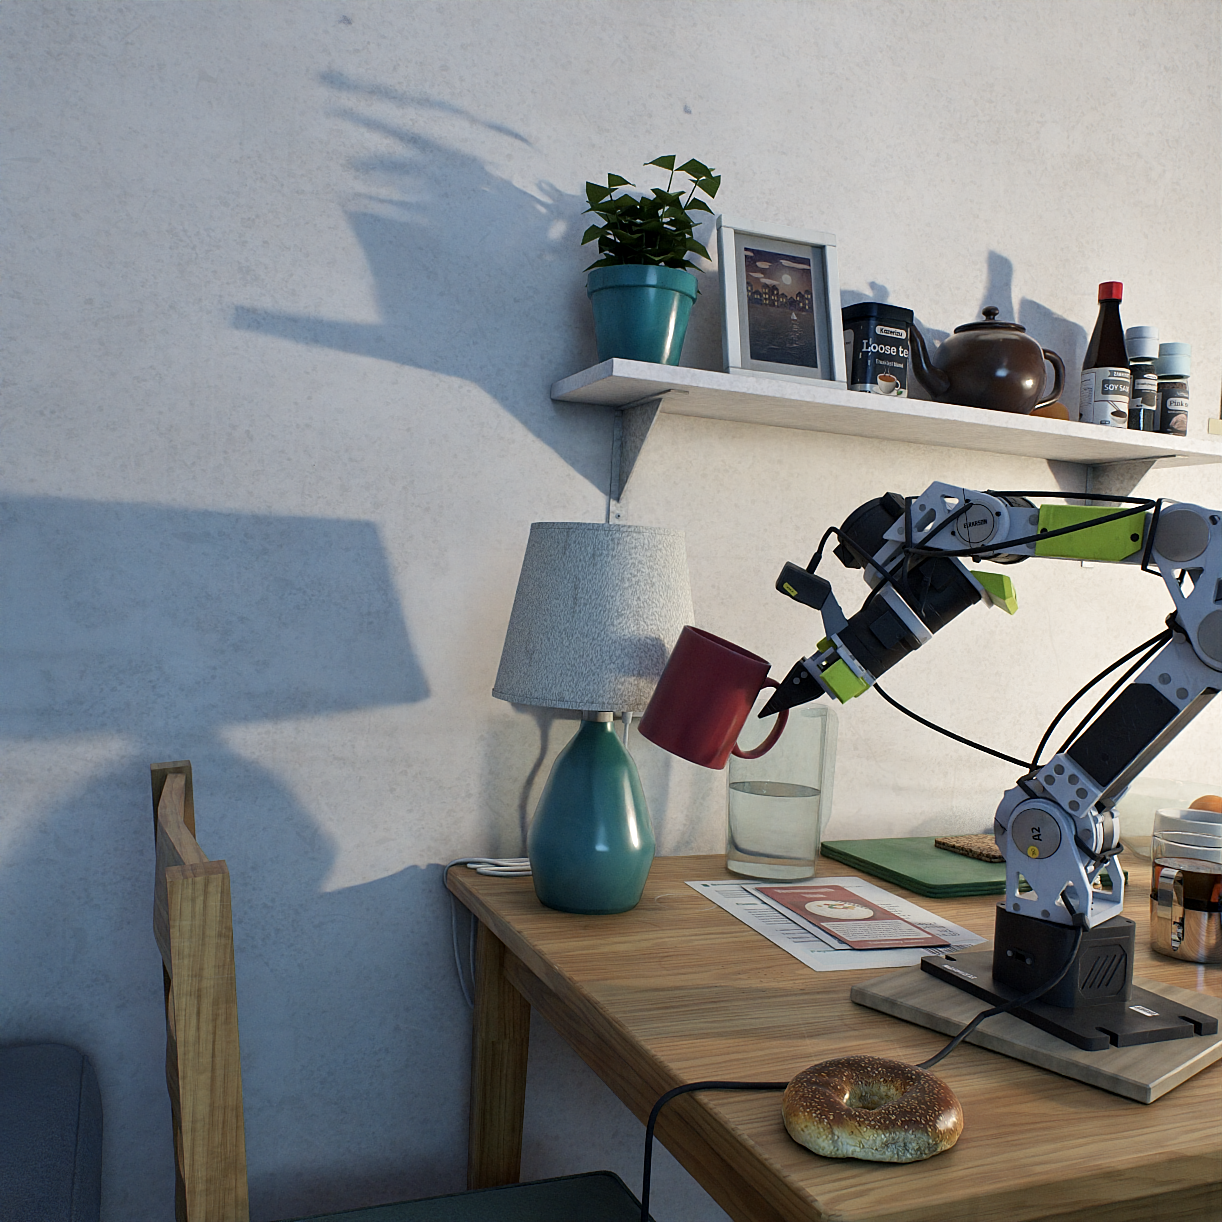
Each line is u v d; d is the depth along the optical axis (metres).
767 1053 0.791
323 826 1.242
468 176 1.280
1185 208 1.692
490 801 1.313
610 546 1.073
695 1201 1.431
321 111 1.217
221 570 1.193
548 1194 1.118
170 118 1.161
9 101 1.106
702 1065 0.765
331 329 1.228
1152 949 1.092
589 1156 1.374
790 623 1.457
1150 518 0.833
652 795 1.390
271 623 1.214
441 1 1.262
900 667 1.523
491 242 1.292
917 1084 0.683
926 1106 0.658
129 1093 1.175
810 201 1.449
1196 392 1.712
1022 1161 0.654
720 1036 0.817
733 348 1.276
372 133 1.238
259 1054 1.223
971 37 1.535
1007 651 1.591
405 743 1.273
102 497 1.148
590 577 1.069
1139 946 1.100
